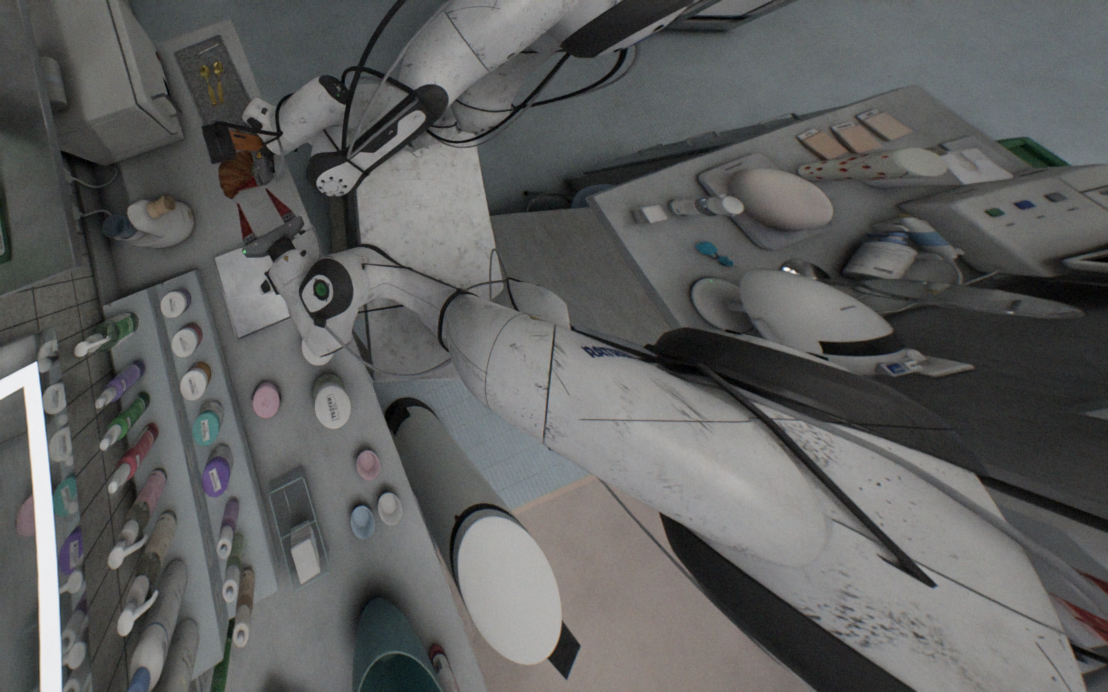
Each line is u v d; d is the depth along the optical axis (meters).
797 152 1.057
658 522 1.455
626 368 0.242
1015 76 1.947
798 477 0.200
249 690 0.650
